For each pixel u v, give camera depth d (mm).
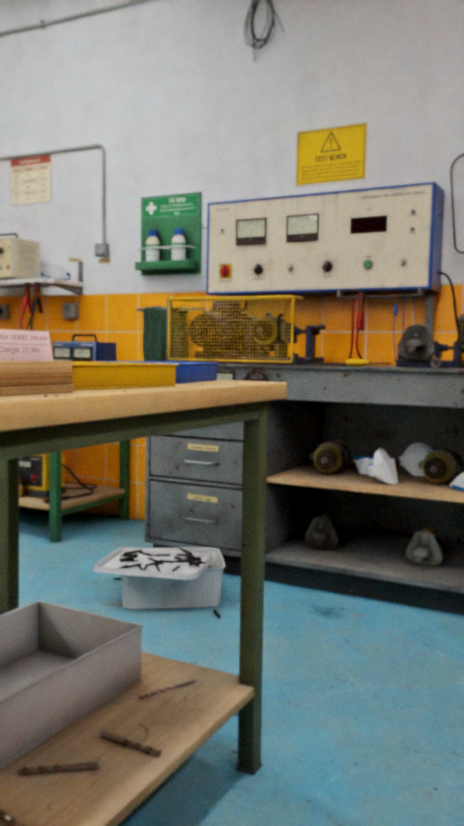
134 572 2509
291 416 3088
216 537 2996
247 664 1587
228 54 3574
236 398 1371
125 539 3557
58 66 4042
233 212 3389
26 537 3569
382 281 3091
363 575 2718
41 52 4089
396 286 3065
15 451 914
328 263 3182
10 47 4186
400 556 2932
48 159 4107
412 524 3259
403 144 3217
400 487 2717
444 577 2666
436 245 3042
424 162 3181
